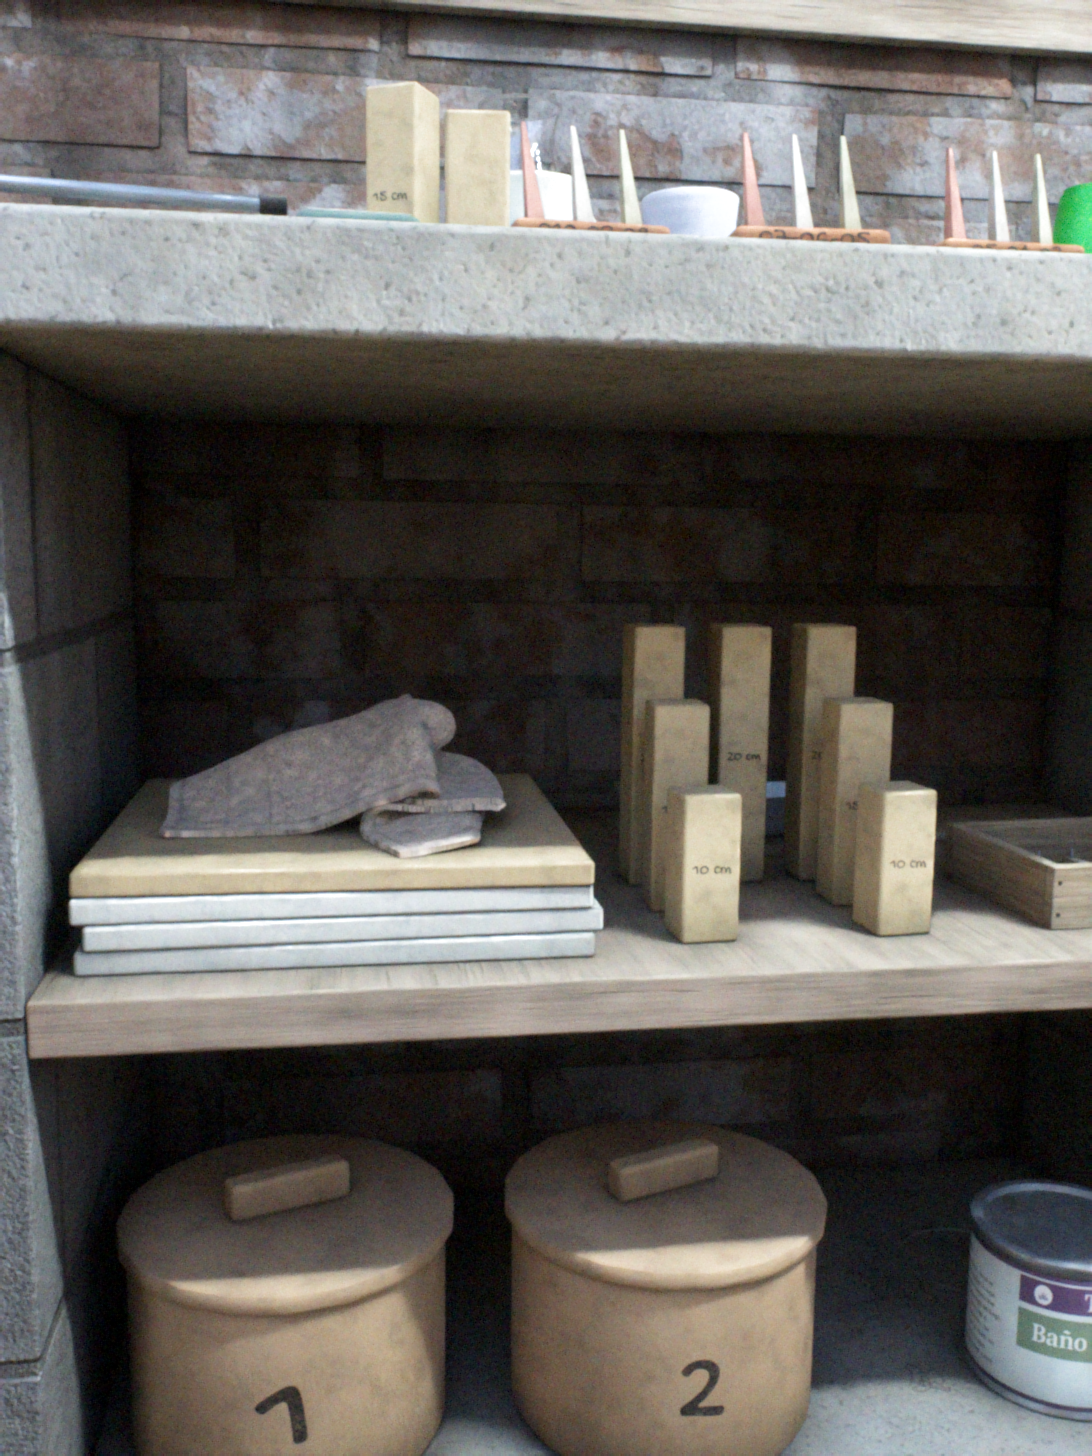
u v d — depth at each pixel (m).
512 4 1.184
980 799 1.391
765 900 0.998
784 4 1.221
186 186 1.185
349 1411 0.900
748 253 0.711
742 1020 0.836
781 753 1.345
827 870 0.992
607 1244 0.934
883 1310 1.146
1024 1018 1.429
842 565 1.328
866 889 0.921
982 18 1.251
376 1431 0.915
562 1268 0.938
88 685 0.982
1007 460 1.340
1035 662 1.375
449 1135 1.347
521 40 1.212
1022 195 1.304
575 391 0.922
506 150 0.827
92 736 0.996
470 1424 0.994
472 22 1.203
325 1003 0.793
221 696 1.254
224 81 1.179
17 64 1.151
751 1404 0.934
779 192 1.270
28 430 0.794
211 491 1.228
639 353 0.727
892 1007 0.851
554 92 1.223
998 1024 1.430
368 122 0.937
